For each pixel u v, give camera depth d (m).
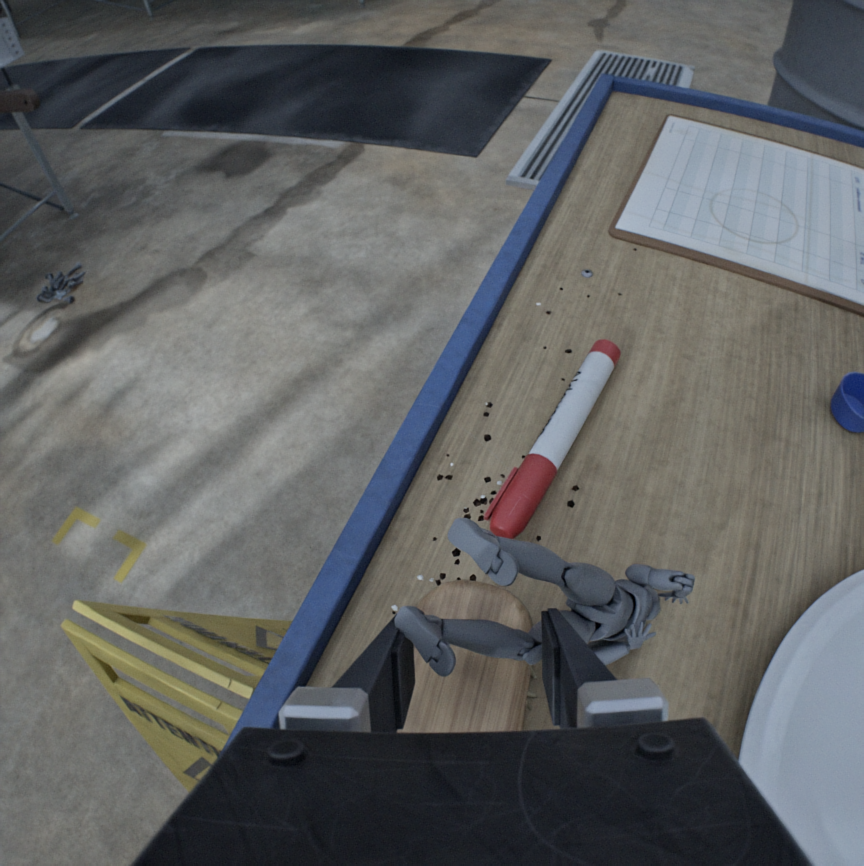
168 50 3.167
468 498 0.301
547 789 0.079
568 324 0.366
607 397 0.330
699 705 0.231
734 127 0.507
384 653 0.149
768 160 0.461
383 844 0.069
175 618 0.619
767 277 0.374
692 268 0.388
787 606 0.251
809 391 0.320
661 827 0.067
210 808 0.076
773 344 0.343
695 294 0.373
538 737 0.095
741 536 0.274
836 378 0.324
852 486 0.282
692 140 0.484
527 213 0.418
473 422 0.328
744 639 0.245
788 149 0.472
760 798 0.069
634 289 0.380
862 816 0.190
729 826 0.064
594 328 0.362
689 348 0.346
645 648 0.249
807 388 0.321
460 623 0.176
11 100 1.409
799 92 1.080
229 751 0.093
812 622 0.225
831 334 0.344
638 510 0.288
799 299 0.364
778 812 0.184
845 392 0.309
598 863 0.062
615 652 0.221
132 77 2.950
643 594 0.229
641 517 0.286
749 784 0.073
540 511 0.293
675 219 0.415
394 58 2.605
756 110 0.510
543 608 0.265
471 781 0.083
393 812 0.076
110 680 0.529
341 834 0.071
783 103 1.170
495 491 0.302
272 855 0.066
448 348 0.346
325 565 0.274
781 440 0.303
